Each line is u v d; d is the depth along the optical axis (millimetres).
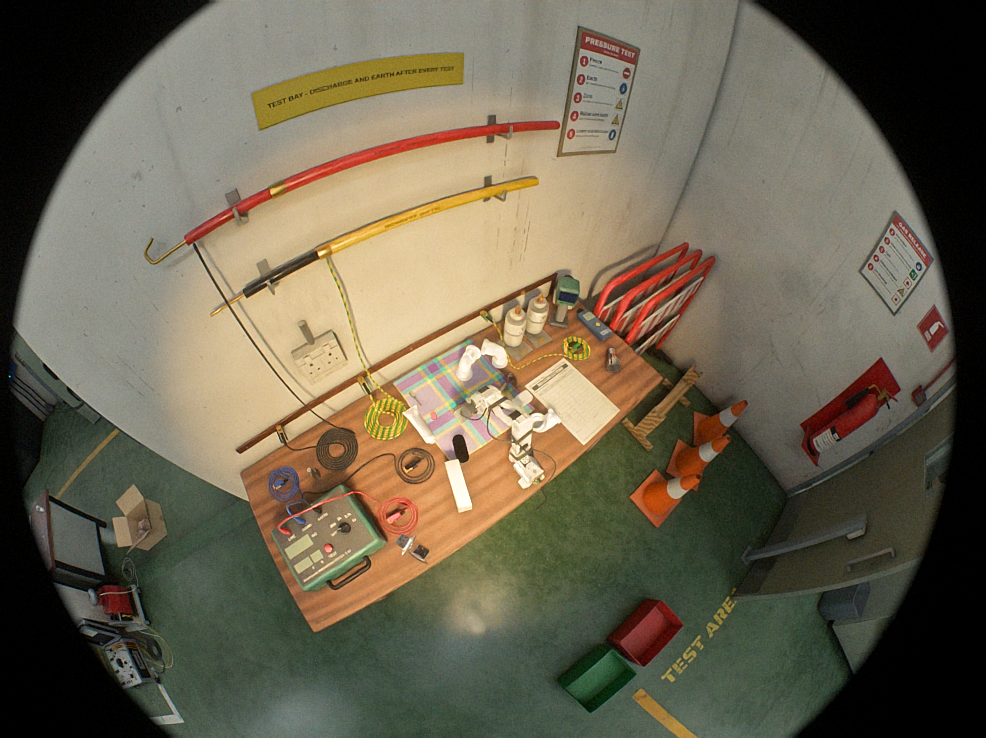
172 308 460
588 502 1738
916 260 385
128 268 327
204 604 1187
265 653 1118
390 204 667
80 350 301
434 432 1072
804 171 787
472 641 1317
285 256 590
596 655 1195
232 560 1390
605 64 587
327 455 1005
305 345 797
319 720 936
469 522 926
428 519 925
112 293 322
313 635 1243
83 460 1434
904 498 471
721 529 1616
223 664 992
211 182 362
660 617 1327
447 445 1050
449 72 463
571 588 1479
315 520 796
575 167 911
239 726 739
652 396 2129
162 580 1177
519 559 1565
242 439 862
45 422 1460
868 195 515
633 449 1916
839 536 837
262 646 1139
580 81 617
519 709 1094
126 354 416
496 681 1192
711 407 2100
